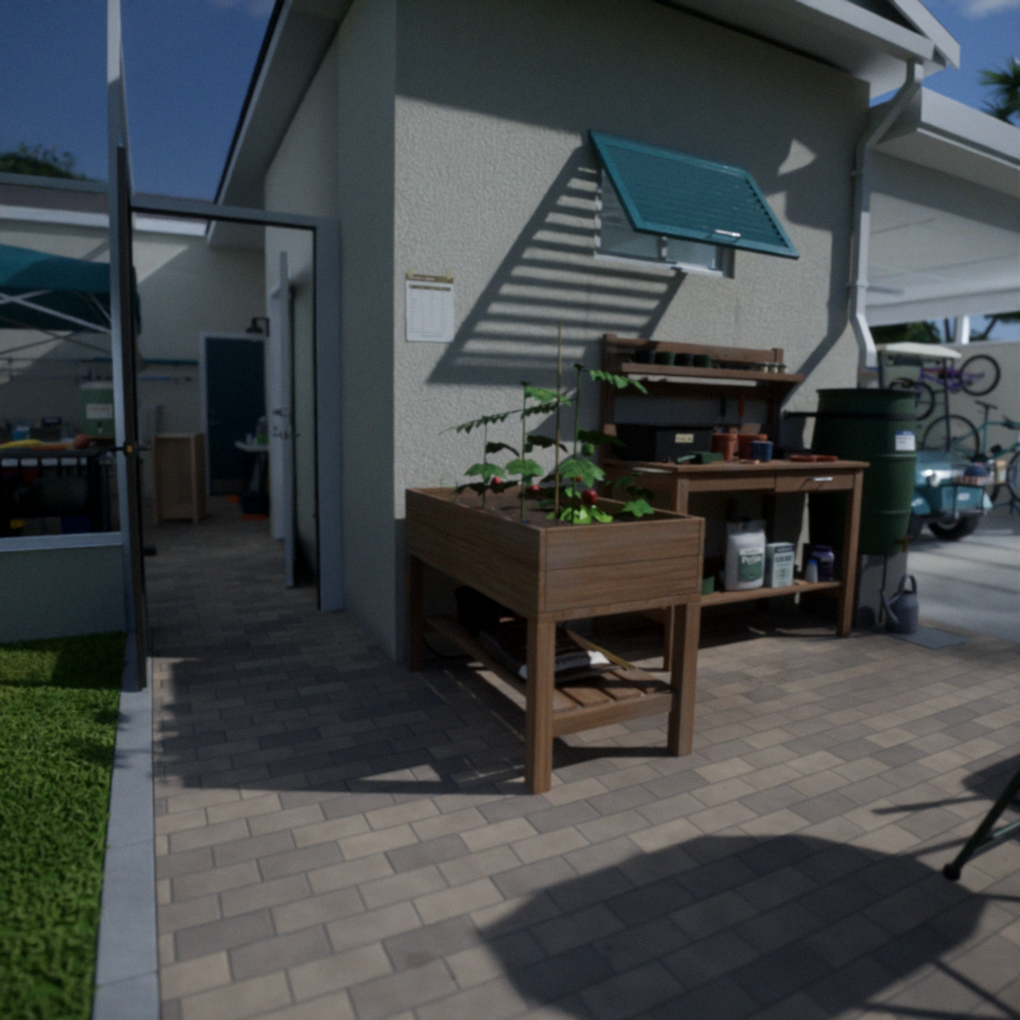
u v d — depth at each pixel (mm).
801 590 3431
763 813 1967
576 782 2138
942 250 6544
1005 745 2366
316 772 2167
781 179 3837
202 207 3429
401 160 2897
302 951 1422
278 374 5972
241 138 5391
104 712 2541
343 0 3448
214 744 2330
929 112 3840
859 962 1398
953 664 3184
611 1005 1299
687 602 2237
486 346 3167
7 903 1495
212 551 5557
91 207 8855
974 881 1646
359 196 3376
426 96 2910
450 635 2792
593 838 1847
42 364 8173
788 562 3453
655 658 3259
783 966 1393
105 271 4995
